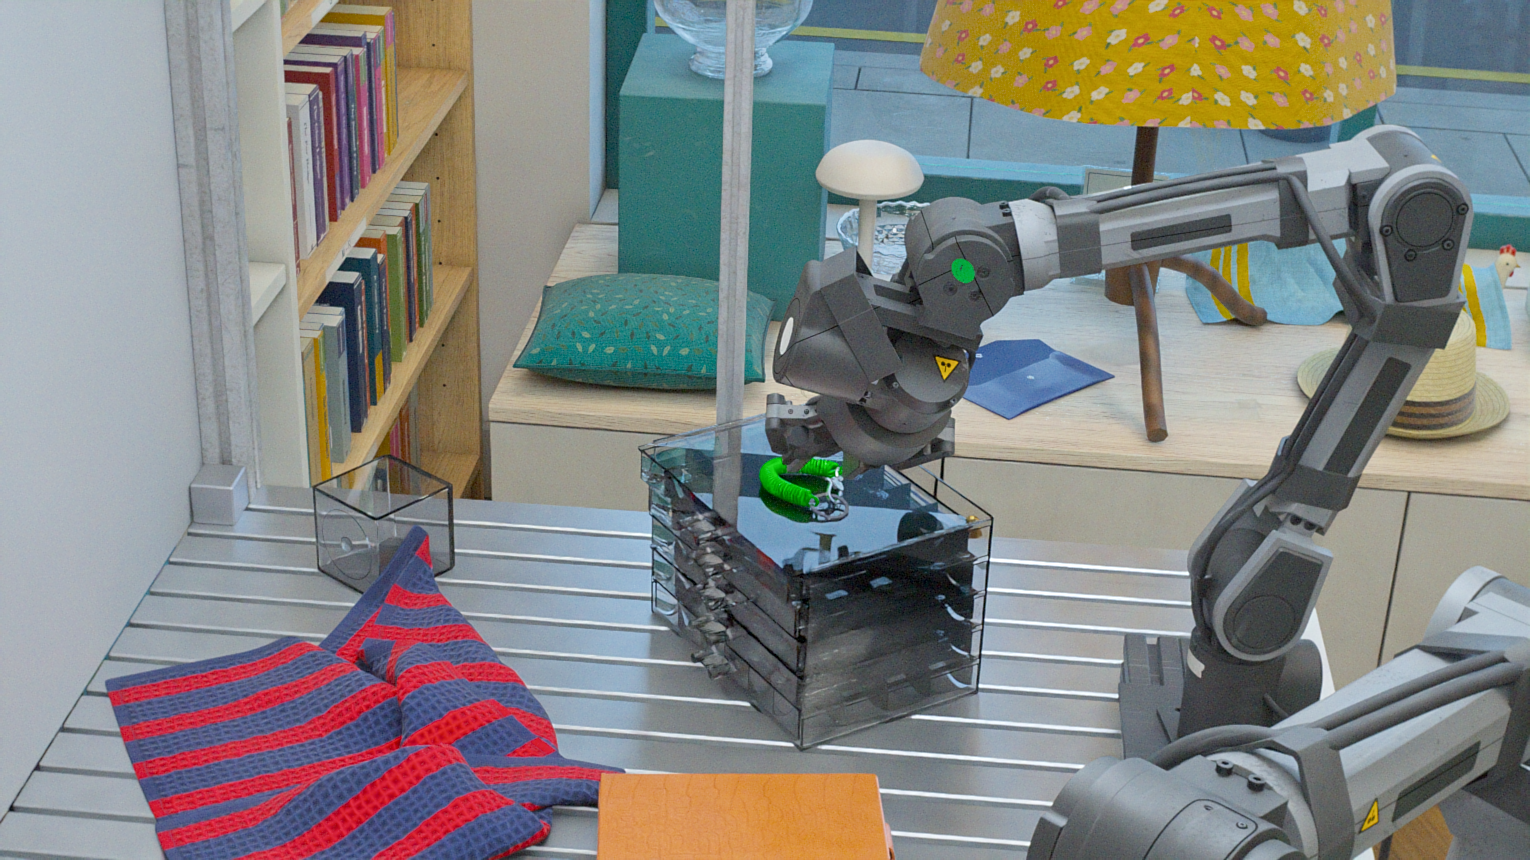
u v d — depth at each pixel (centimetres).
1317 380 291.4
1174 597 185.4
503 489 283.5
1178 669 168.3
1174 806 70.7
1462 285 305.0
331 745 162.5
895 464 159.4
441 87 308.7
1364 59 264.5
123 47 167.2
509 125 326.2
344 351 270.5
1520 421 283.7
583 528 192.2
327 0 244.9
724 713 168.5
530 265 335.5
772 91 292.8
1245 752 74.9
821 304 139.2
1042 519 277.7
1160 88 256.5
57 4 154.0
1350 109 263.2
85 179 161.5
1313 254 313.4
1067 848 71.2
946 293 138.2
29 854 151.4
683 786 153.5
